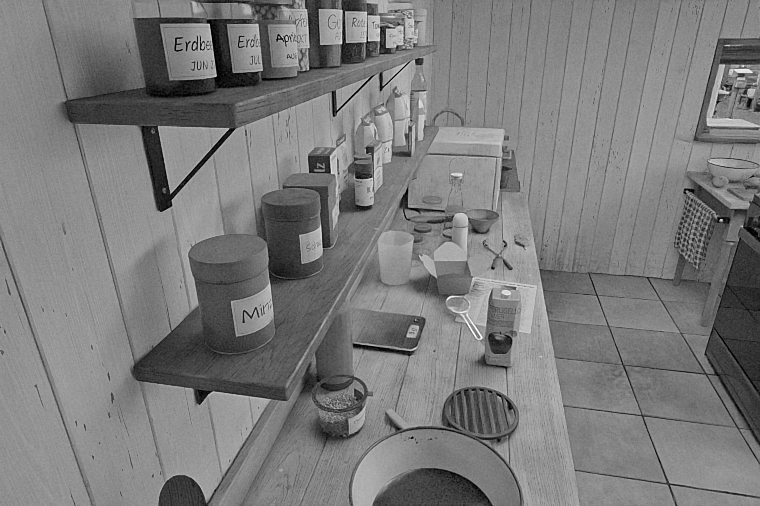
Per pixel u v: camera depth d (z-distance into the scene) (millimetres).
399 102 1674
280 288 786
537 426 1060
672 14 2975
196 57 490
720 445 2186
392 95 1663
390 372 1232
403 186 1292
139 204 604
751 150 3177
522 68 3256
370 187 1103
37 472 488
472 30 3227
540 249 3722
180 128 673
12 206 441
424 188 2267
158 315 656
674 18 2981
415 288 1629
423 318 1426
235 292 594
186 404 737
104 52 531
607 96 3221
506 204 2395
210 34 508
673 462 2103
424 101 1977
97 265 544
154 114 466
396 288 1630
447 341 1351
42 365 484
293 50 656
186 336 665
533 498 898
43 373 486
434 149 2185
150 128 602
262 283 618
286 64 651
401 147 1713
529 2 3100
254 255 594
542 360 1270
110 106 472
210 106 451
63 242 498
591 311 3225
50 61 467
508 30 3185
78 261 518
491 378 1207
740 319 2397
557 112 3320
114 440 592
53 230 485
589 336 2965
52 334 493
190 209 710
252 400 962
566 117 3321
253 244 624
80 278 522
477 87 3359
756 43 2945
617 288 3504
